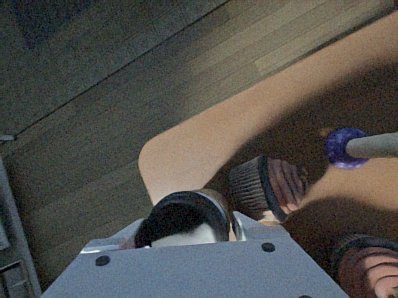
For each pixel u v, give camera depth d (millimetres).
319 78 232
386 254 173
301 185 188
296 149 235
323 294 71
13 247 1067
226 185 254
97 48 1147
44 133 1220
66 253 1155
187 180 266
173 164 271
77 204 1147
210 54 988
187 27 1021
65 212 1166
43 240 1197
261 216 193
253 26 942
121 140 1092
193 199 157
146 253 103
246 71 944
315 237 228
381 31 219
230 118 255
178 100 1020
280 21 914
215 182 257
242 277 82
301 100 236
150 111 1056
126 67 1098
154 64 1058
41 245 1200
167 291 77
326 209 226
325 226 226
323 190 228
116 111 1105
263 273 84
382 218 213
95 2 1151
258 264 89
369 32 221
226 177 254
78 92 1169
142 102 1069
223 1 980
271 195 183
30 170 1237
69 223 1157
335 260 191
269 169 191
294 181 188
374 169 217
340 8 858
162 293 76
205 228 151
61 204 1174
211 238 150
